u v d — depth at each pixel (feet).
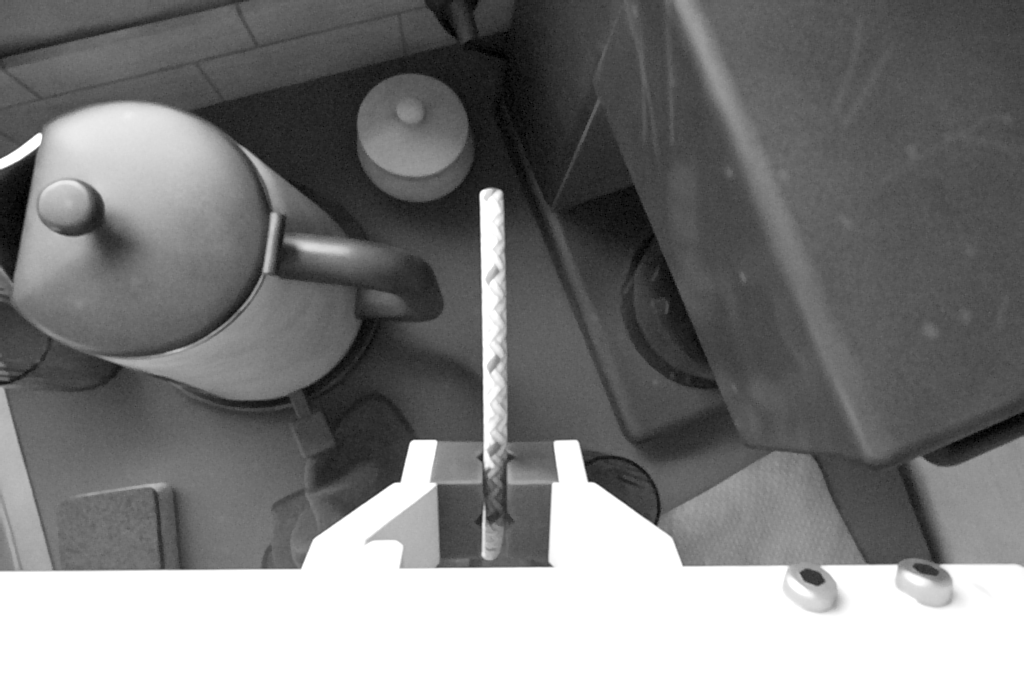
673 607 0.252
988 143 0.683
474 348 1.675
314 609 0.246
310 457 1.488
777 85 0.666
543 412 1.674
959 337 0.655
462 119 1.504
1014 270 0.669
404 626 0.240
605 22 0.889
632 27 0.777
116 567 1.437
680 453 1.697
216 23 1.398
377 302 1.440
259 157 1.676
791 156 0.659
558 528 0.382
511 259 1.711
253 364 1.155
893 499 1.740
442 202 1.710
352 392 1.633
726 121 0.669
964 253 0.666
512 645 0.233
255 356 1.124
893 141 0.672
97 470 1.554
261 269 0.946
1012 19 0.703
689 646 0.235
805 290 0.652
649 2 0.718
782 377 0.744
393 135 1.464
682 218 0.840
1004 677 0.226
